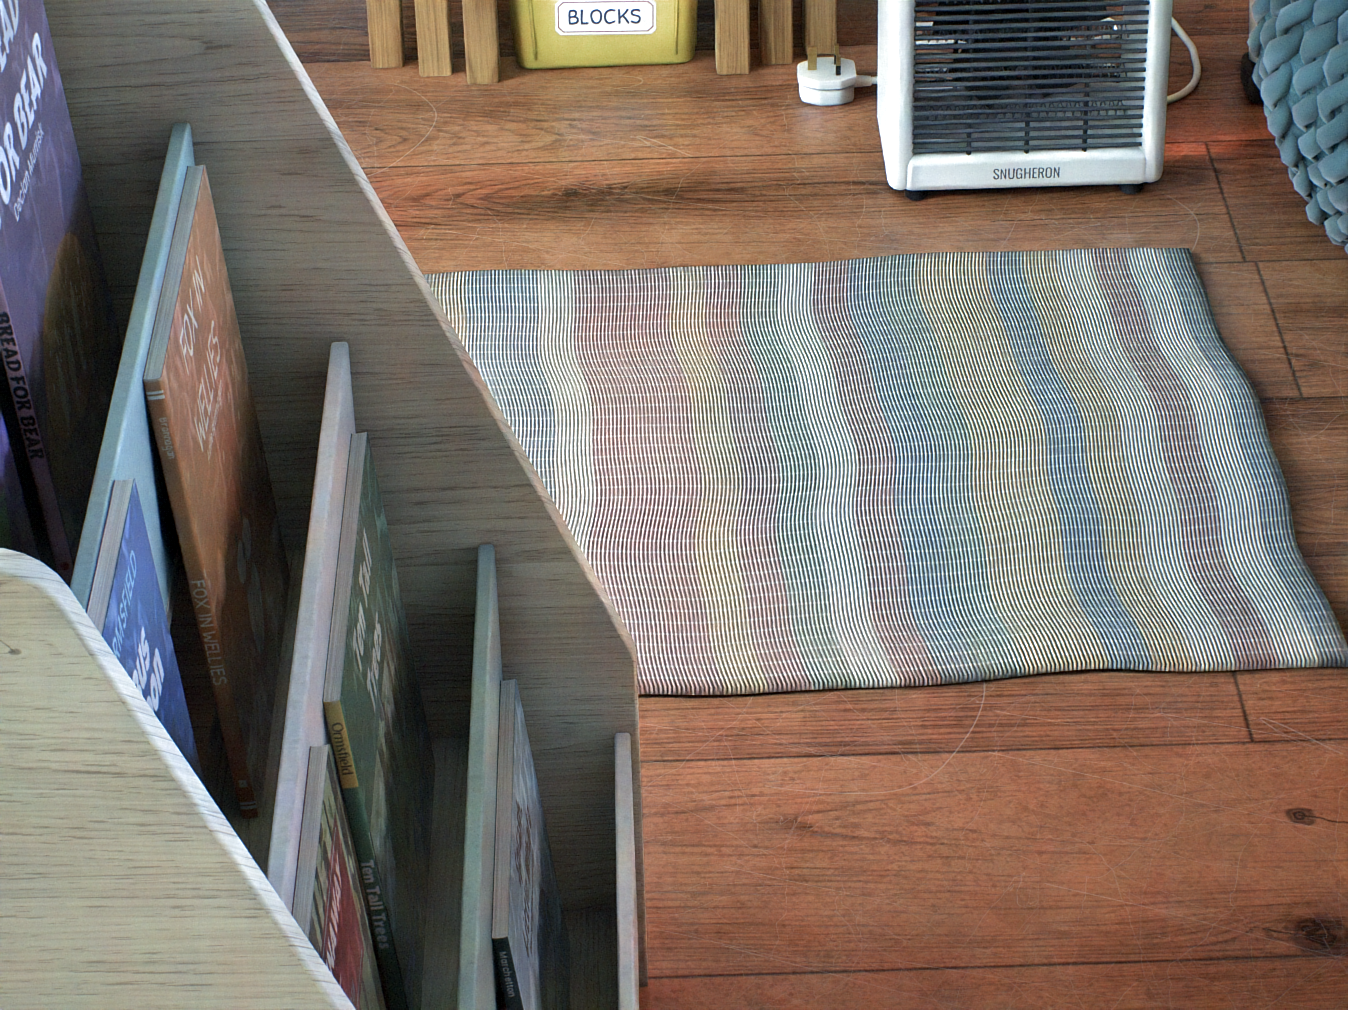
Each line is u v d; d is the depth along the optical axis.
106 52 1.717
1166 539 2.435
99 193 1.760
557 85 3.086
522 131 3.011
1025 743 2.247
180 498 1.579
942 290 2.742
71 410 1.623
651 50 3.103
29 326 1.554
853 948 2.078
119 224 1.770
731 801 2.203
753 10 3.210
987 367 2.638
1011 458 2.532
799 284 2.754
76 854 1.250
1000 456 2.535
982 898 2.115
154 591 1.473
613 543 2.449
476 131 3.013
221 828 1.251
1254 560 2.405
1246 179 2.902
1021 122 2.901
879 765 2.231
